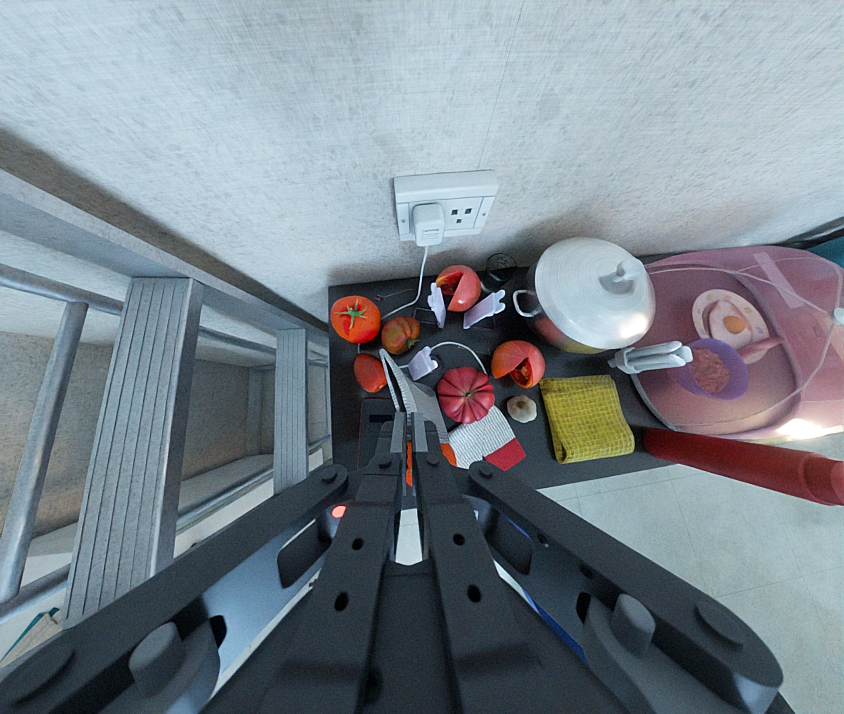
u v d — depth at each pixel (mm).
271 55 133
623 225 348
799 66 165
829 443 1158
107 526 181
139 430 204
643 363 317
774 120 205
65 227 166
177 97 144
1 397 412
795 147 237
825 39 150
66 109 141
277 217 255
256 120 163
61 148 160
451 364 385
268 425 1143
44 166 169
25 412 438
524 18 130
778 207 342
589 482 1098
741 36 146
